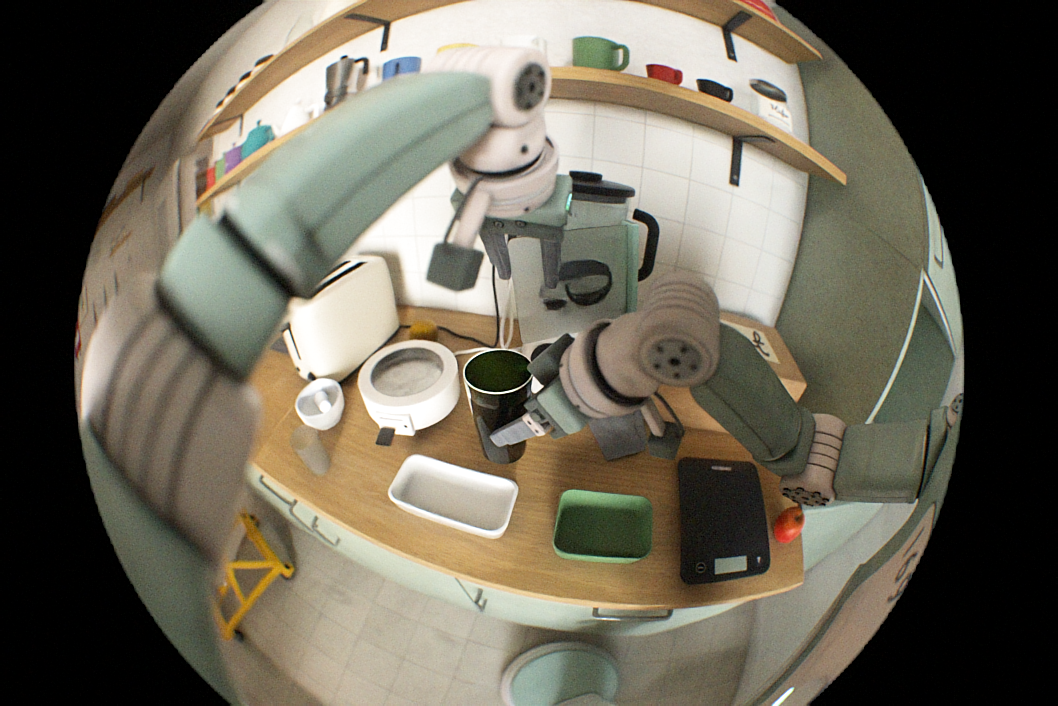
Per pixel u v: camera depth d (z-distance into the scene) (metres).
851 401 0.279
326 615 0.788
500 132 0.133
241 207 0.050
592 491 0.393
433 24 0.341
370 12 0.223
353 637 0.741
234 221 0.052
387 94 0.069
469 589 0.523
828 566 0.441
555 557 0.357
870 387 0.228
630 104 0.406
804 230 0.426
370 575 1.001
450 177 0.611
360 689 0.525
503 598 0.506
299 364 0.557
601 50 0.282
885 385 0.185
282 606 0.735
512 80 0.095
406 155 0.087
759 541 0.313
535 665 0.645
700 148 0.434
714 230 0.532
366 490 0.418
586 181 0.377
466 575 0.333
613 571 0.336
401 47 0.390
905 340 0.132
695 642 0.722
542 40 0.278
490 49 0.086
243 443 0.050
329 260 0.086
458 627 0.874
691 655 0.672
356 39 0.349
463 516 0.395
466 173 0.170
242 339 0.057
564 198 0.194
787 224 0.447
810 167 0.267
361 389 0.487
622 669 0.695
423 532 0.376
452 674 0.693
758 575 0.280
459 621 0.896
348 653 0.667
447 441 0.503
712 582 0.285
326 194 0.070
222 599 0.532
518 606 0.544
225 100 0.291
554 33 0.343
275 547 0.972
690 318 0.146
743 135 0.333
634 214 0.393
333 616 0.795
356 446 0.480
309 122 0.381
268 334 0.064
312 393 0.524
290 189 0.057
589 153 0.516
